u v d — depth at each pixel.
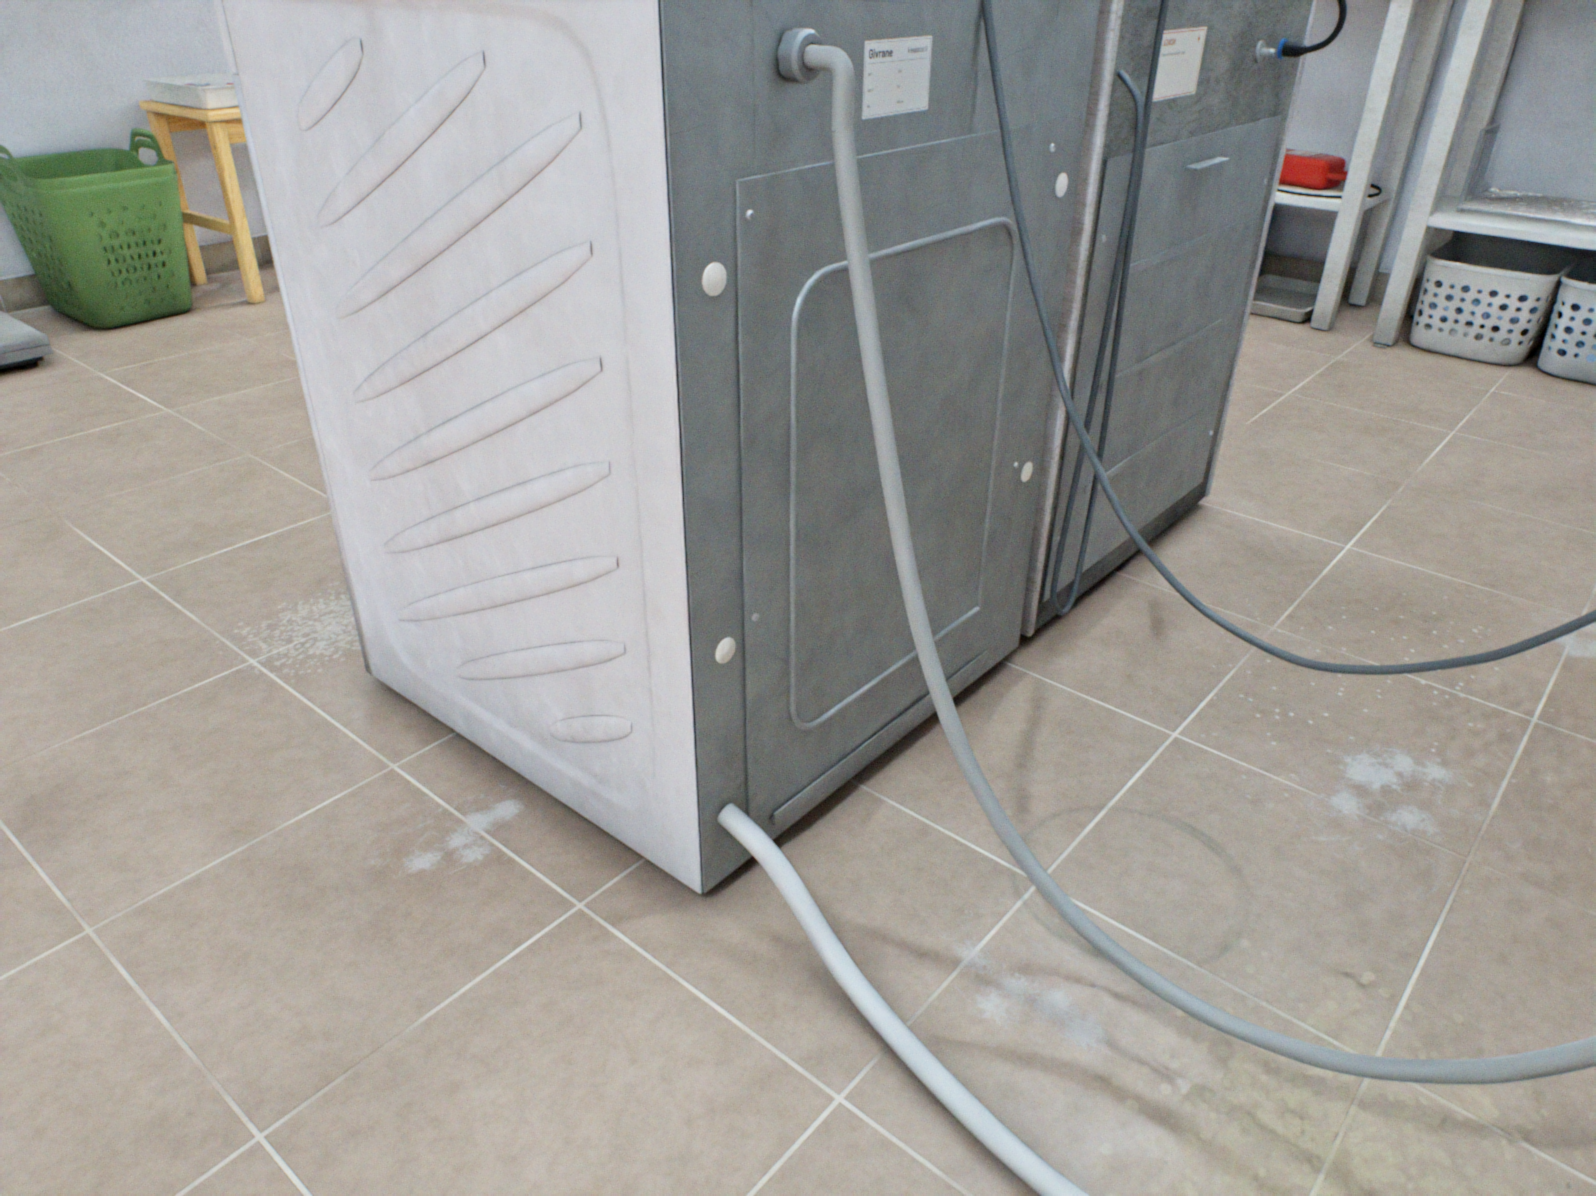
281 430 2.113
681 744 0.997
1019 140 1.056
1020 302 1.160
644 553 0.922
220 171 2.667
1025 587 1.422
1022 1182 0.852
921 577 1.194
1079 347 1.309
